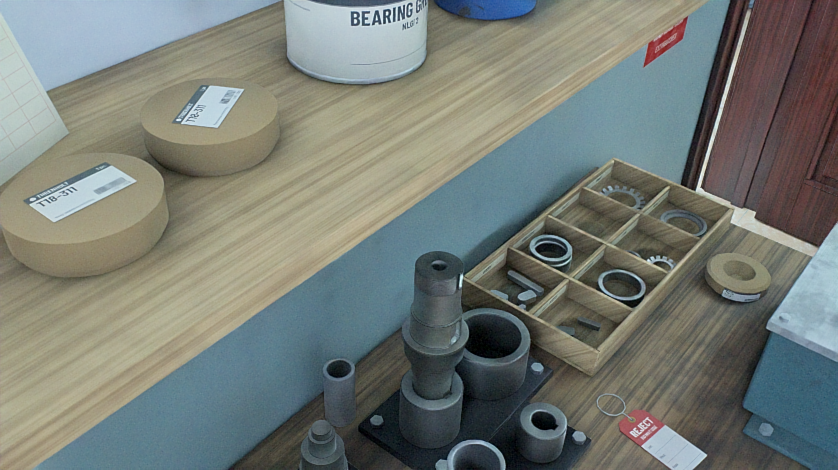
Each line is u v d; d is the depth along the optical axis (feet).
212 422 2.689
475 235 3.658
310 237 1.371
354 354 3.241
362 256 2.993
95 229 1.241
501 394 3.051
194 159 1.468
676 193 4.093
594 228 3.961
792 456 2.936
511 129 1.742
